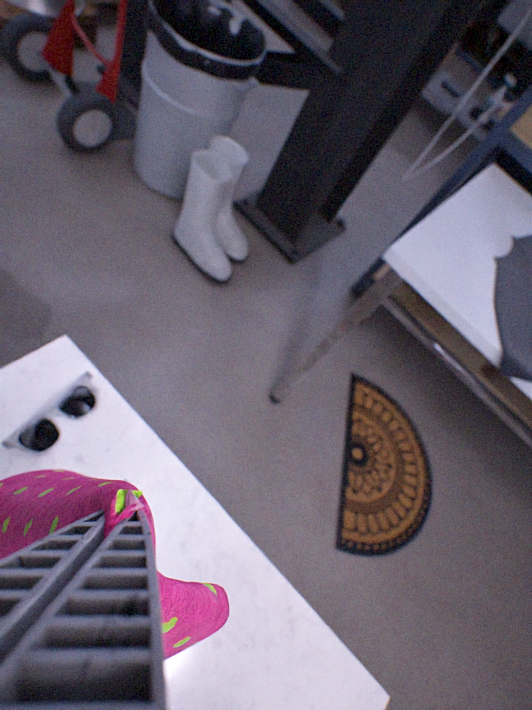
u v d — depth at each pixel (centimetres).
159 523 61.3
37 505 23.2
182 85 153.9
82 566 10.9
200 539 62.3
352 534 148.3
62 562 11.1
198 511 64.1
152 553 11.5
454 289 100.0
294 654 59.9
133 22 198.3
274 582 63.3
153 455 65.5
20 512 24.3
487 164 158.1
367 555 147.1
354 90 154.6
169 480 64.6
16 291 145.7
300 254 204.8
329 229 222.7
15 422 60.6
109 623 8.7
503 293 106.1
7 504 26.8
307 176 183.0
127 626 8.6
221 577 61.0
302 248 207.4
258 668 57.5
